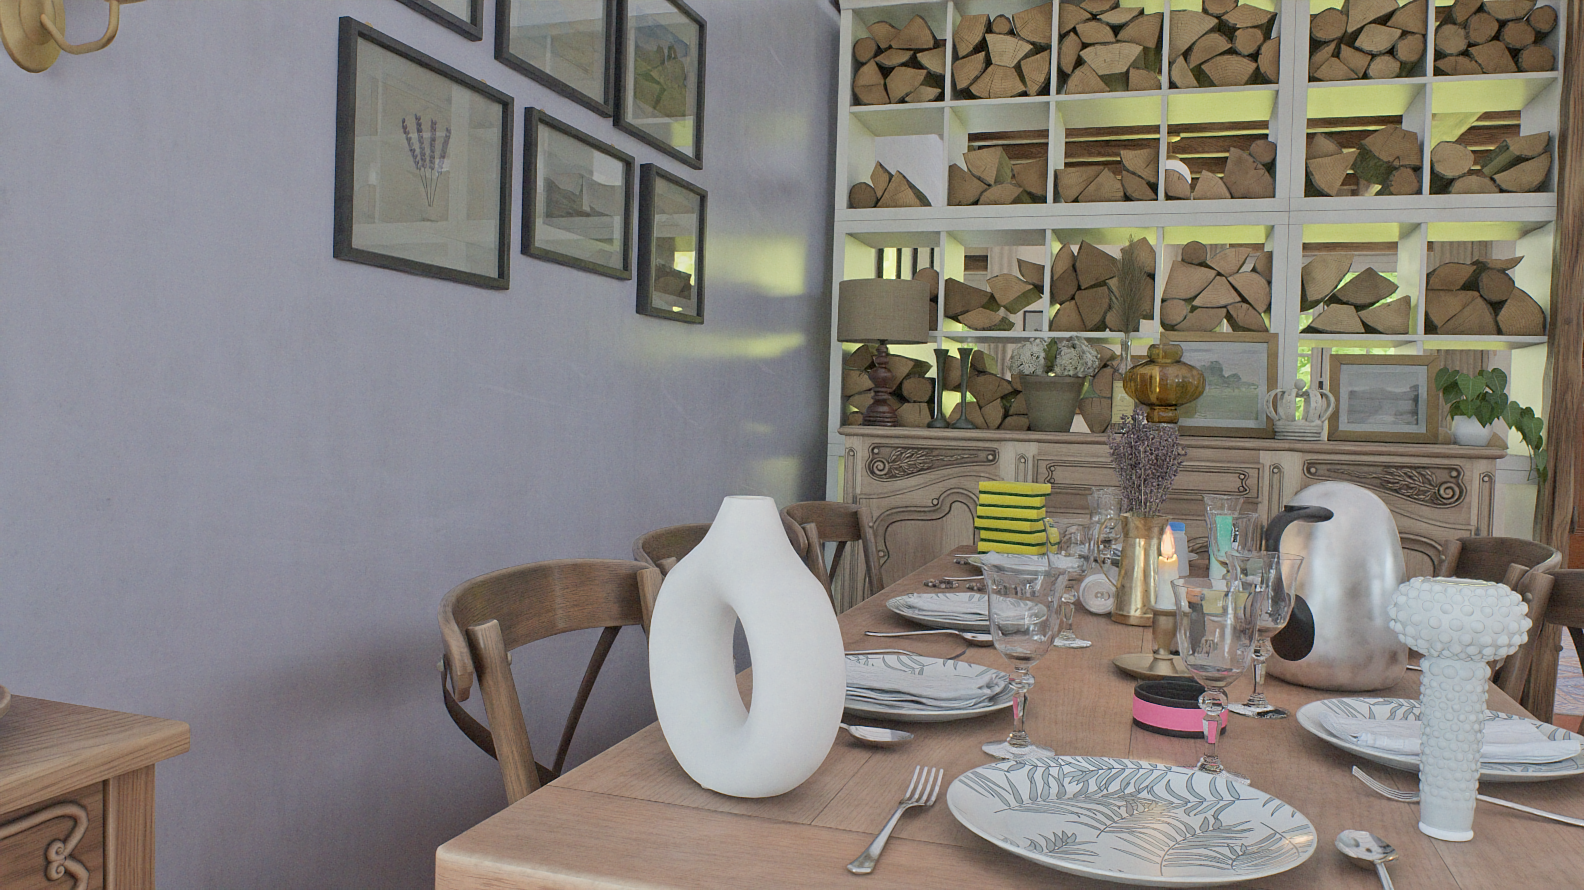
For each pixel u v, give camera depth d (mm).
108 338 1365
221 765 1556
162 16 1417
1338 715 1167
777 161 3638
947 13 3970
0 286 1232
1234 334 3612
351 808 1815
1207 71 3716
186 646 1493
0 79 1221
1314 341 3698
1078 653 1580
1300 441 3226
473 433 2102
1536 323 3432
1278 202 3640
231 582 1563
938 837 873
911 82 4042
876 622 1774
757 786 917
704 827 879
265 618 1626
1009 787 956
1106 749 1120
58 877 910
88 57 1322
